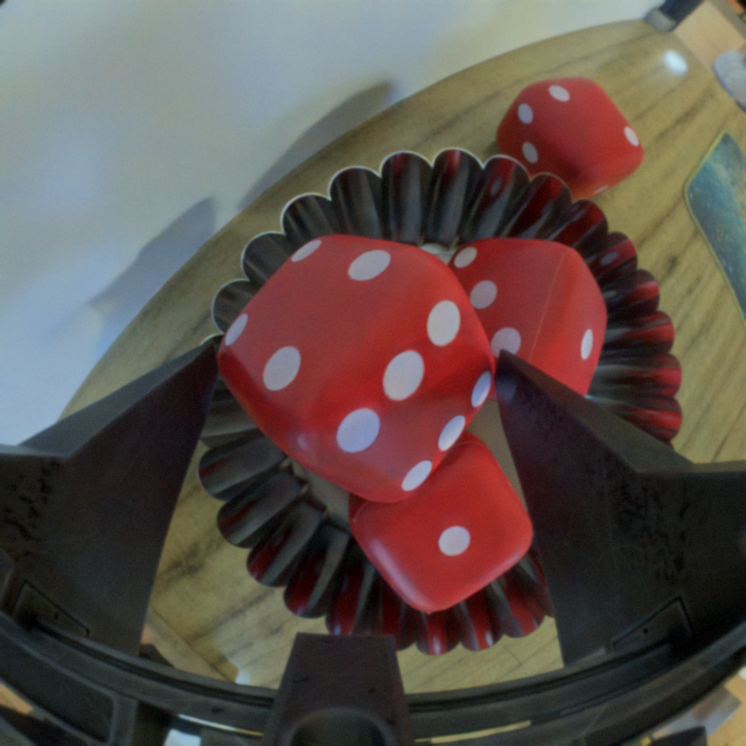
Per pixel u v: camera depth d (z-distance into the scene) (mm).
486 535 118
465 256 133
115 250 117
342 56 108
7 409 116
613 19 165
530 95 121
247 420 148
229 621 179
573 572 62
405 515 118
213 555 177
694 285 183
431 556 117
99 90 54
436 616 144
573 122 116
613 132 116
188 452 84
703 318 184
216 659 180
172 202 123
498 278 118
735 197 181
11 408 119
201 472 119
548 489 74
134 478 63
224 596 178
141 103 70
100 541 51
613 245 128
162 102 75
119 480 58
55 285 100
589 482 60
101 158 76
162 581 177
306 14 76
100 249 109
